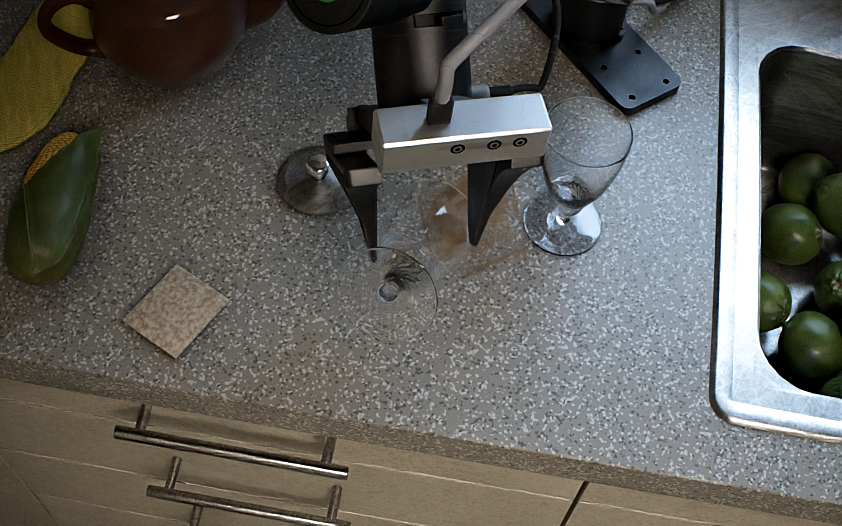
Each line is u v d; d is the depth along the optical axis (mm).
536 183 848
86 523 1274
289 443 918
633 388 778
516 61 902
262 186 826
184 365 757
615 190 851
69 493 1169
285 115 857
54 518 1290
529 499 951
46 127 836
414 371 769
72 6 885
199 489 1076
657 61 902
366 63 887
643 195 852
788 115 1017
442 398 762
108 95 854
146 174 823
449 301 796
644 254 828
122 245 794
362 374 765
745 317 809
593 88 896
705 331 803
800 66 959
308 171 808
